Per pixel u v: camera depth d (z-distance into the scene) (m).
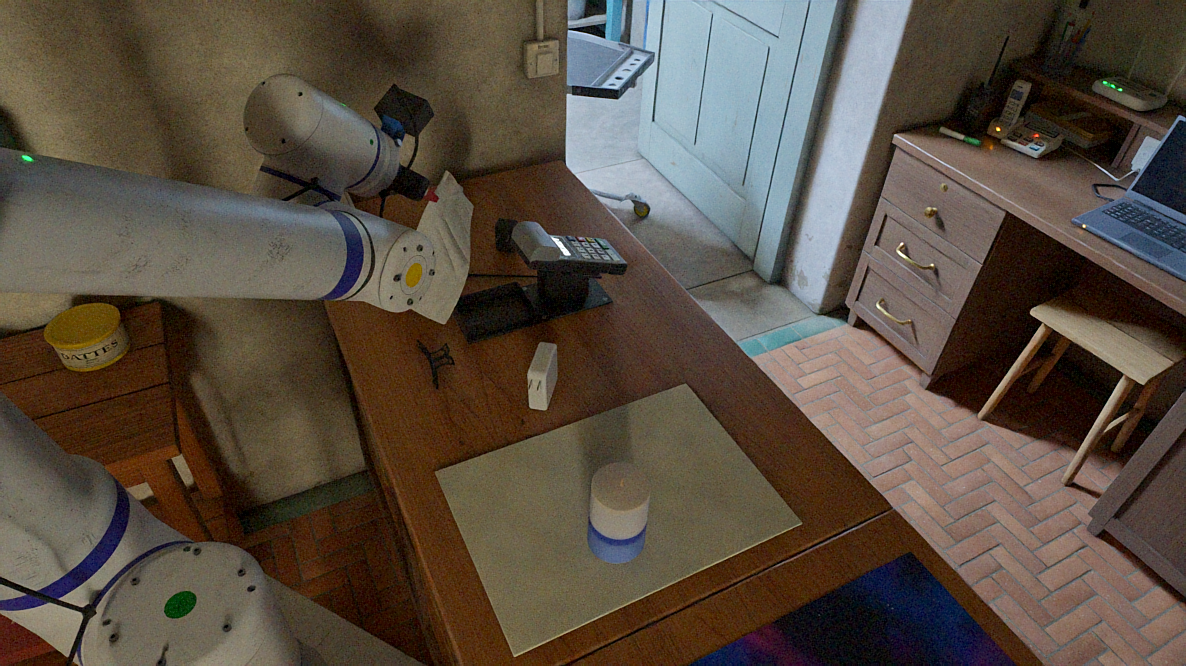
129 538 0.790
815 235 2.698
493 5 1.538
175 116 1.393
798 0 2.421
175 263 0.585
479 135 1.705
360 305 1.334
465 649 0.865
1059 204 1.993
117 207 0.535
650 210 3.344
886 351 2.669
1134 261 1.798
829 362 2.615
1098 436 2.110
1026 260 2.254
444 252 1.236
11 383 1.383
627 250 1.490
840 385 2.530
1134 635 1.879
